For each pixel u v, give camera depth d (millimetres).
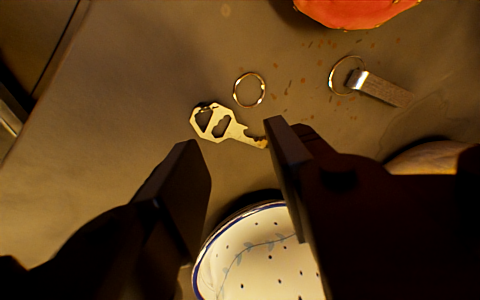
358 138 207
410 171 209
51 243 150
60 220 145
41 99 114
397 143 229
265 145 170
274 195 205
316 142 54
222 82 139
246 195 192
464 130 255
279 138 53
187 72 129
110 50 113
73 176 135
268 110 160
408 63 185
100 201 148
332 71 161
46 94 114
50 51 507
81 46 109
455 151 207
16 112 430
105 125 128
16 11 468
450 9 174
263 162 182
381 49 170
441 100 220
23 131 118
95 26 108
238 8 124
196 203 63
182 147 69
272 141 53
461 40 192
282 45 142
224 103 146
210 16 121
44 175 130
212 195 179
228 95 144
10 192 129
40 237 146
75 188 139
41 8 476
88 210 148
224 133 152
